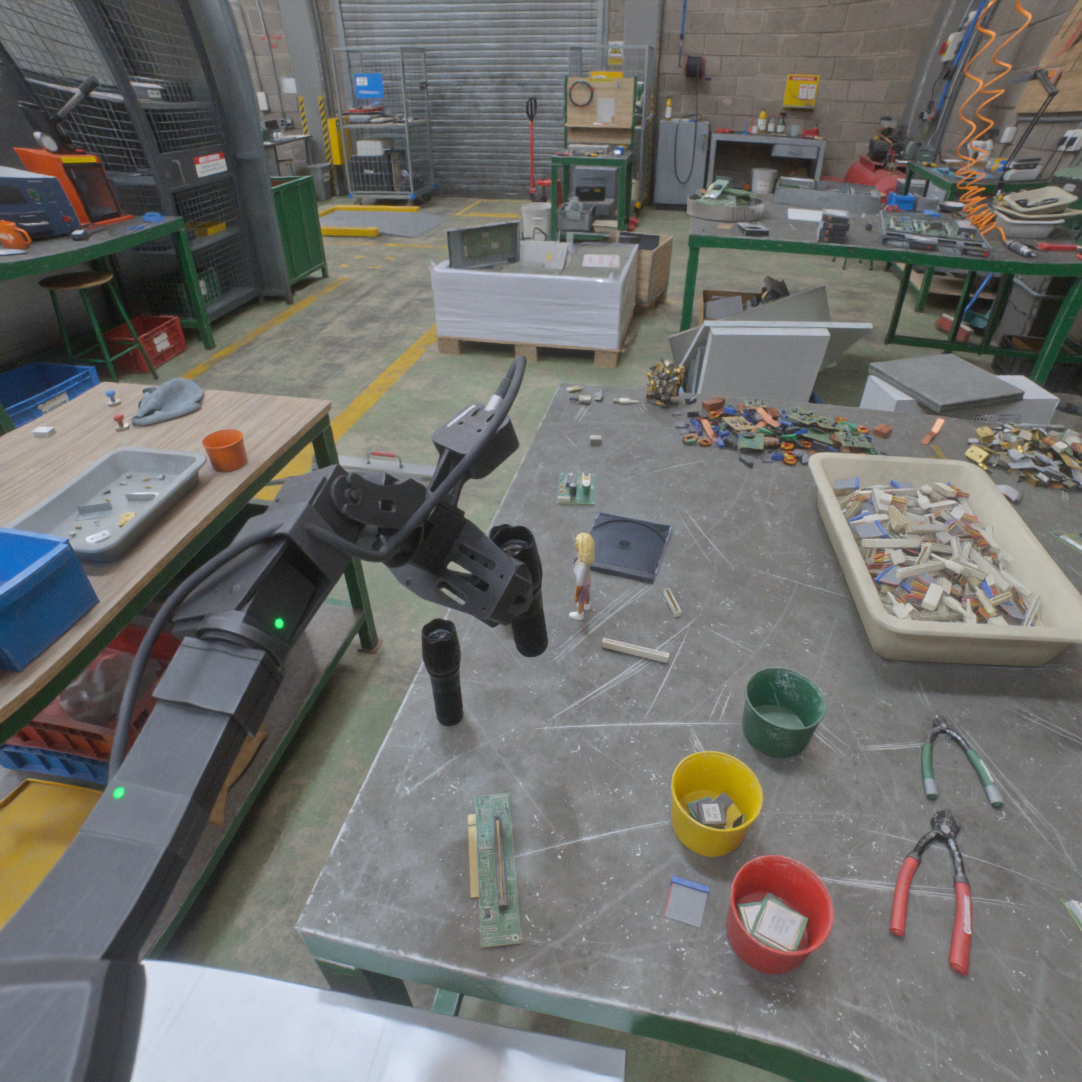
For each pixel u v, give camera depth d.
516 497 1.146
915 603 0.872
